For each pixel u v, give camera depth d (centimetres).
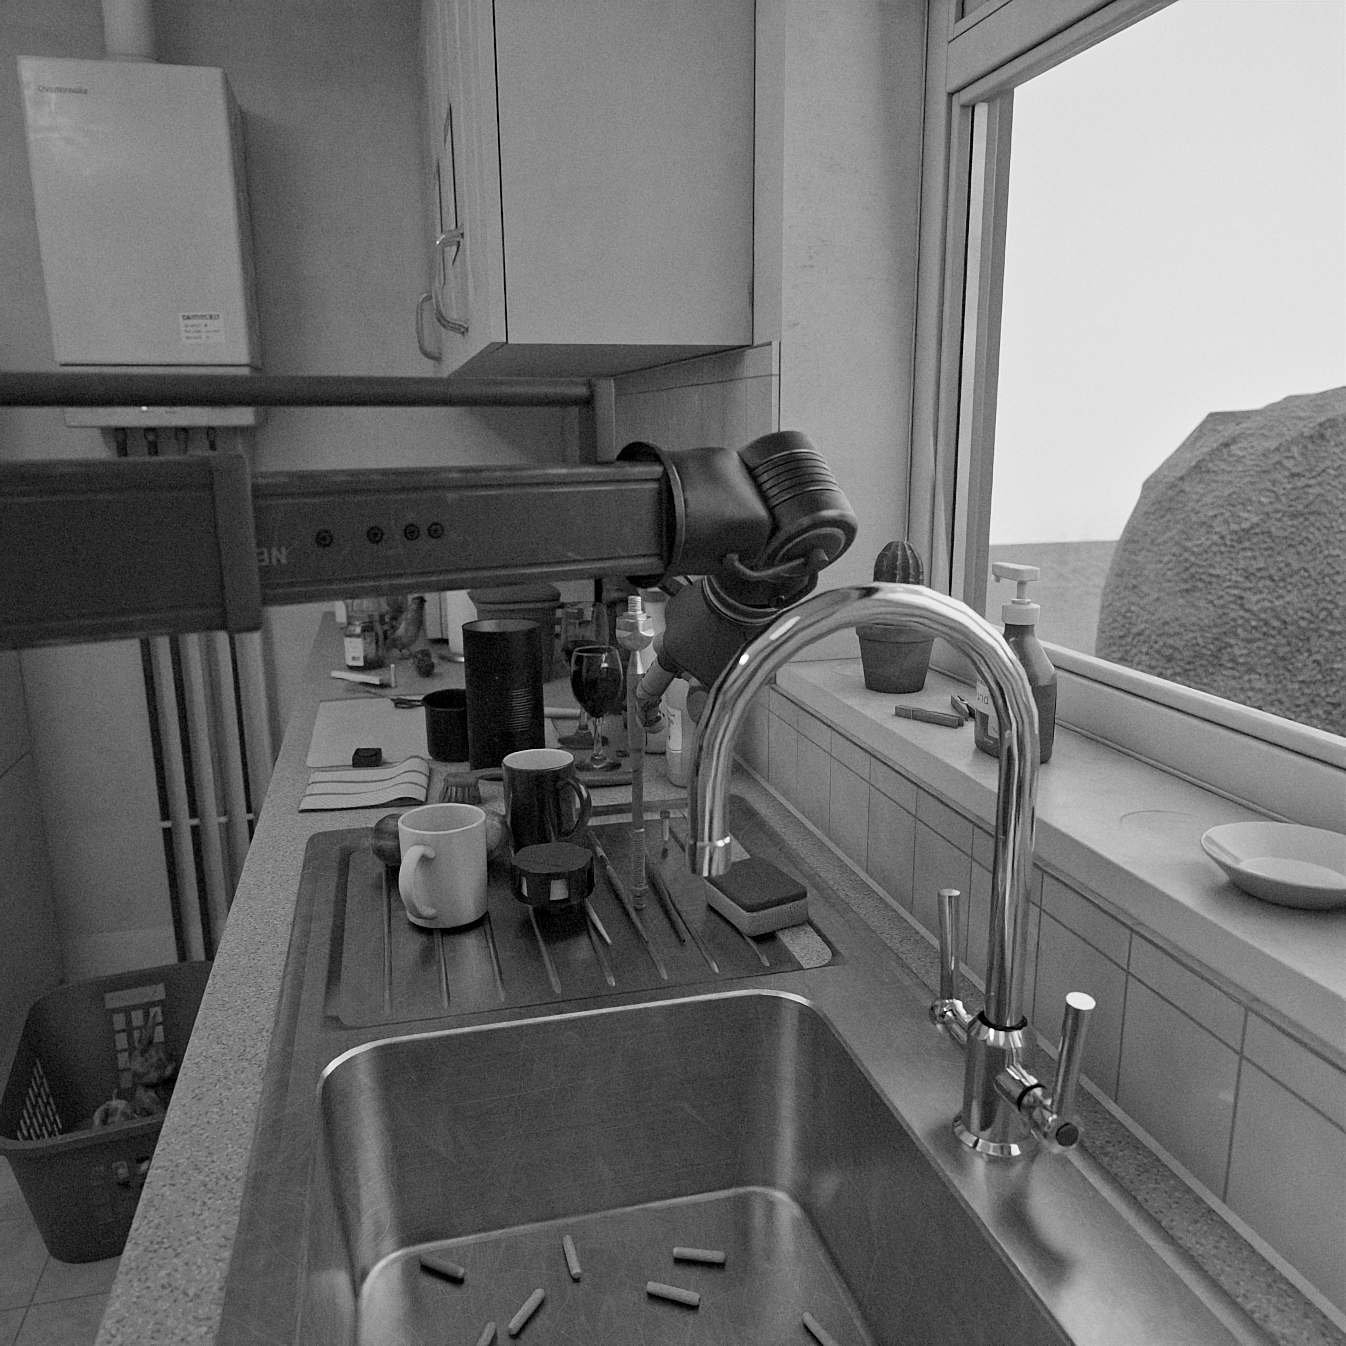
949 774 95.3
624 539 60.1
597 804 134.4
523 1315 78.3
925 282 128.3
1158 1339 55.2
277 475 50.8
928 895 98.5
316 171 255.2
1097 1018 75.1
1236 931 63.9
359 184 258.0
